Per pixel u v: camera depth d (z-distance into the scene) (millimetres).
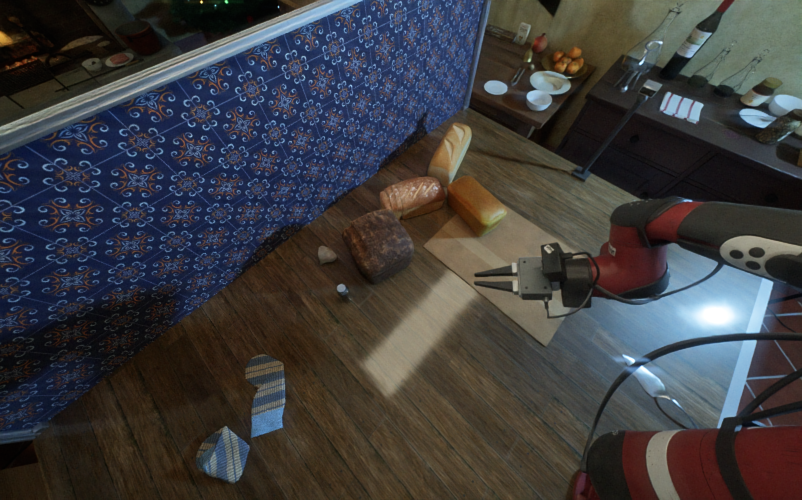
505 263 910
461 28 969
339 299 857
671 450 299
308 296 862
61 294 552
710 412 700
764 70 1130
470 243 950
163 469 651
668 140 1148
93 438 682
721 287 868
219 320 826
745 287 867
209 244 739
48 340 586
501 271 642
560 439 674
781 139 1054
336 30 641
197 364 765
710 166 1111
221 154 618
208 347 788
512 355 771
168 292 735
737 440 249
